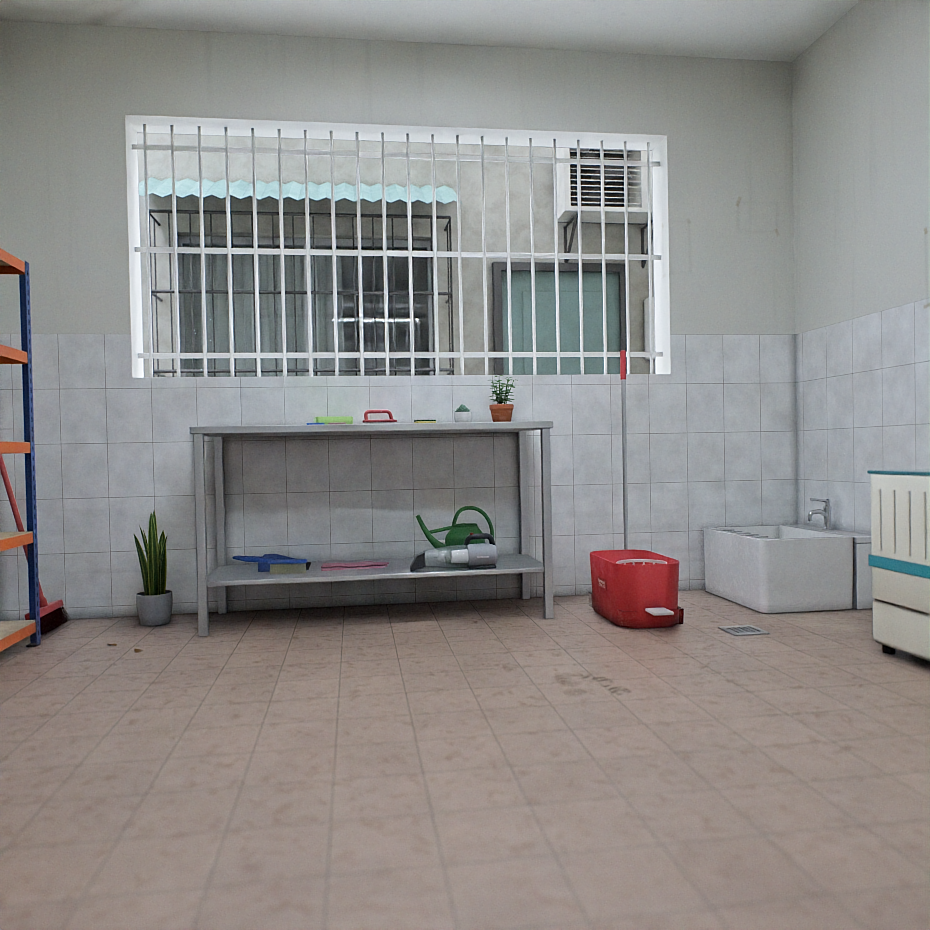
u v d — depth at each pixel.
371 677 2.523
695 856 1.376
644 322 5.884
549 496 3.343
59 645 3.050
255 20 3.527
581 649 2.823
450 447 3.792
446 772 1.760
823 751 1.836
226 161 3.715
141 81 3.569
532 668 2.589
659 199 4.034
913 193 3.167
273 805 1.611
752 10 3.529
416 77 3.743
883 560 2.633
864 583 3.412
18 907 1.261
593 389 3.888
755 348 4.004
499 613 3.483
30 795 1.684
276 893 1.287
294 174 5.522
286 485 3.686
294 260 5.233
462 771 1.764
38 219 3.517
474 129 3.802
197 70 3.602
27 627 2.959
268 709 2.225
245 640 3.069
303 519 3.700
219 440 3.594
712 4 3.475
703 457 3.974
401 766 1.799
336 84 3.691
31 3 3.361
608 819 1.520
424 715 2.146
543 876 1.321
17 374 3.514
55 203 3.526
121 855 1.421
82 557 3.564
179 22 3.531
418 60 3.743
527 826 1.499
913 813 1.519
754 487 4.015
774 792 1.624
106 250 3.559
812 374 3.890
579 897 1.257
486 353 3.903
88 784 1.735
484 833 1.475
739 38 3.769
